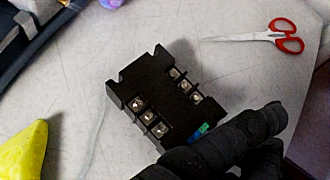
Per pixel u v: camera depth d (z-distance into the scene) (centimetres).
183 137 24.1
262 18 36.8
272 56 34.1
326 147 59.6
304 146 66.5
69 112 26.4
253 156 11.1
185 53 31.7
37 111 25.8
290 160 77.9
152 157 26.2
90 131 26.1
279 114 10.9
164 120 24.7
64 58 28.8
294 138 66.9
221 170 9.1
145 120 24.9
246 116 10.2
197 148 9.1
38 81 27.1
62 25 30.5
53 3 25.7
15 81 26.5
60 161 24.2
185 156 8.6
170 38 32.2
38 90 26.7
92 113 26.9
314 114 53.7
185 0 35.3
